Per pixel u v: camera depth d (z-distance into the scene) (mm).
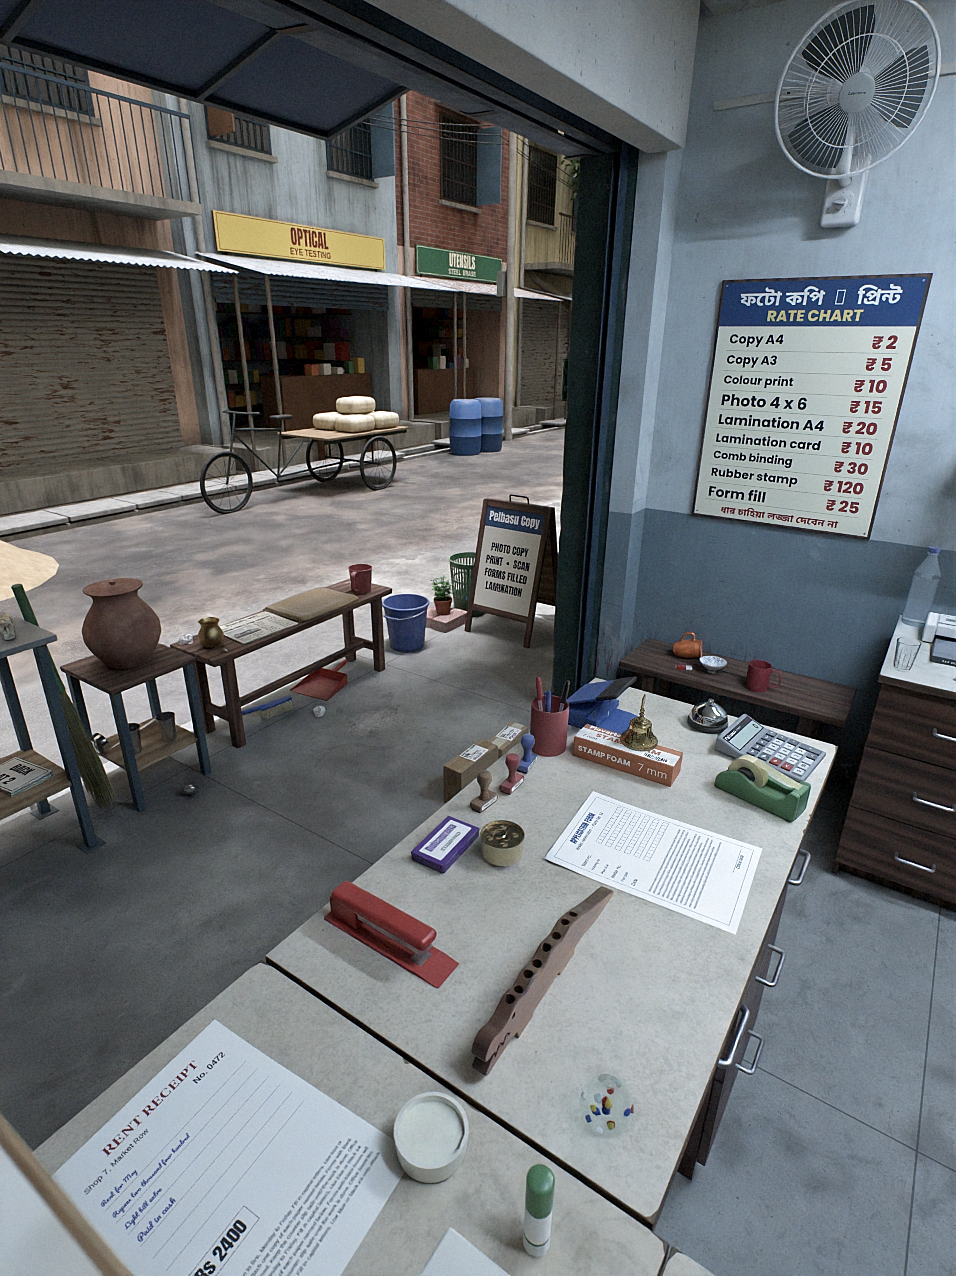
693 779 1331
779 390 2483
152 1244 644
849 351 2328
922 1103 1648
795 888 2290
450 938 975
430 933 918
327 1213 668
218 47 2178
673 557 2918
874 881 2317
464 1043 830
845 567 2560
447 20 1376
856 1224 1422
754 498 2649
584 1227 660
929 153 2068
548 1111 758
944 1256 1373
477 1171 703
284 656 4567
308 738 3115
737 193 2372
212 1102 763
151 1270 626
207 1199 678
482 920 1005
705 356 2595
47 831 2520
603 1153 720
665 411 2743
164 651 2709
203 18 2027
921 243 2144
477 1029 847
